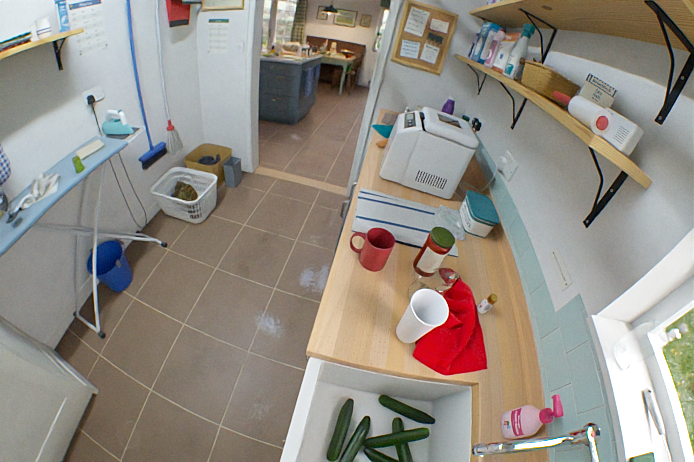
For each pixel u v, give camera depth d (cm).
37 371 46.2
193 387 105.5
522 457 38.7
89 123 92.7
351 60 432.6
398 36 138.3
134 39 97.7
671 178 24.7
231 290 152.0
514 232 83.1
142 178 154.5
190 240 170.6
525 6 56.4
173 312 130.9
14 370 35.6
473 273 78.8
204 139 222.0
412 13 125.8
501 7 71.8
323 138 317.5
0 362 30.3
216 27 145.5
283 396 115.4
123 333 110.7
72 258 100.8
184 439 85.2
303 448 55.2
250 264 168.9
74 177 74.3
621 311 37.3
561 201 60.5
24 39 31.5
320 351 53.5
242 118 201.9
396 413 66.7
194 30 144.3
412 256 79.0
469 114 157.2
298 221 206.3
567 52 57.3
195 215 179.7
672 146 24.0
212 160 213.9
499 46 92.0
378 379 58.6
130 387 92.3
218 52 160.5
